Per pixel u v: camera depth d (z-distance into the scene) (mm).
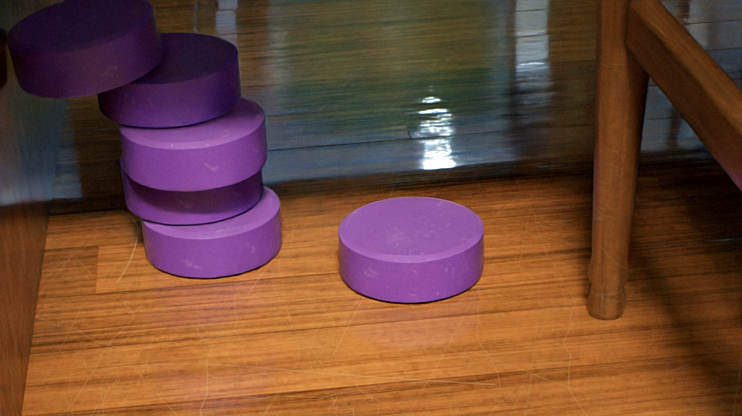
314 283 870
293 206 959
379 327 823
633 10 705
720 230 903
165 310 850
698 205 934
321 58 1190
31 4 969
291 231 929
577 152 1011
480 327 818
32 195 886
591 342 799
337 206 956
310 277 876
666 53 659
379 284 840
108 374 794
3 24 829
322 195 972
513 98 1099
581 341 800
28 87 826
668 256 878
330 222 937
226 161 835
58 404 771
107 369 798
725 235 897
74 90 812
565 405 748
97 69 807
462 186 973
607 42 729
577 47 1184
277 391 772
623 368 775
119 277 887
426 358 793
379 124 1069
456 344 804
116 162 1033
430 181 982
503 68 1152
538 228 917
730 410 738
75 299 867
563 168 990
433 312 834
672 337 799
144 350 813
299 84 1143
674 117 1055
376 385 772
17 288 790
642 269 866
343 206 956
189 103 838
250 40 1234
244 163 844
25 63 814
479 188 970
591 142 1024
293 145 1044
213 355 806
